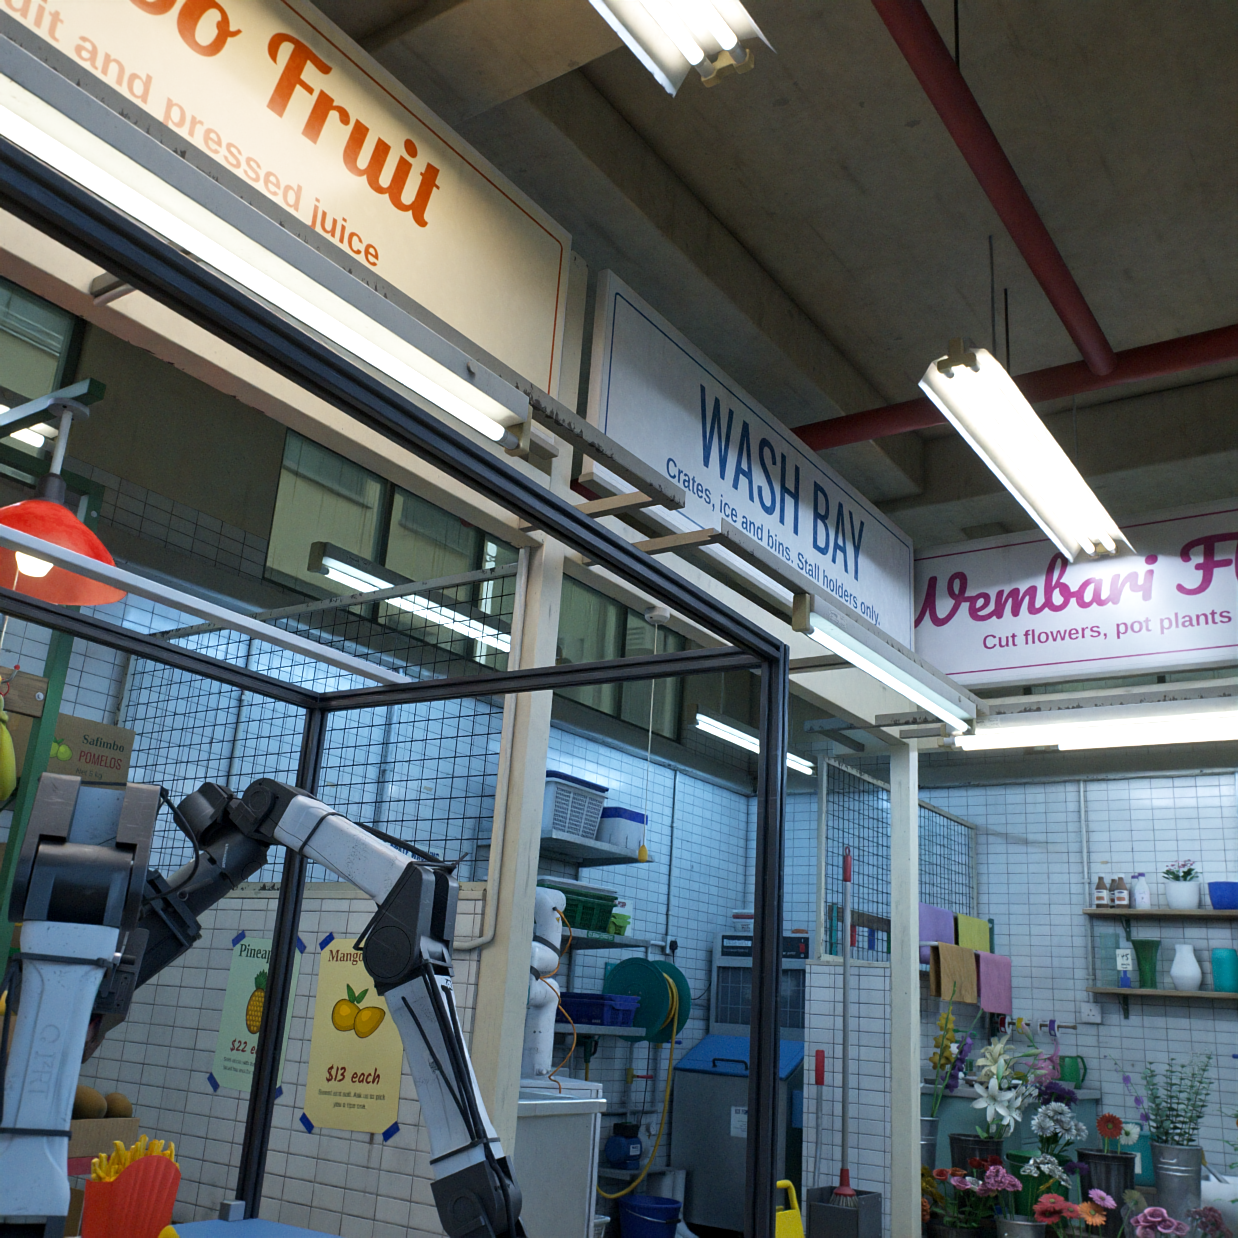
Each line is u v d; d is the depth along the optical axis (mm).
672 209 3496
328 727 4520
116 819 993
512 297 2871
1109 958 5737
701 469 3526
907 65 3089
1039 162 3399
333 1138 2757
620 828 5297
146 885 1354
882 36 3004
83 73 1537
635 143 3366
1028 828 6122
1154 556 4425
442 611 4303
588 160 3159
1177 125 3228
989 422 3578
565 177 3224
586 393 4848
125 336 2102
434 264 2651
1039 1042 5808
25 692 2370
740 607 3701
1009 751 6288
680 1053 6192
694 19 2261
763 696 1693
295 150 2350
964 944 5629
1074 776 5992
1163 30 2929
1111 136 3283
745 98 3237
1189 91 3110
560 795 5044
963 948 5366
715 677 6942
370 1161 2678
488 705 5283
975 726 4075
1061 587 4589
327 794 4478
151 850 3856
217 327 937
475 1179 1199
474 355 2116
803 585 3102
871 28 2982
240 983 3076
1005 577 4728
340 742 4560
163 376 4105
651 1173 5671
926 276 3947
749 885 6922
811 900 6680
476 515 2773
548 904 4014
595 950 5706
